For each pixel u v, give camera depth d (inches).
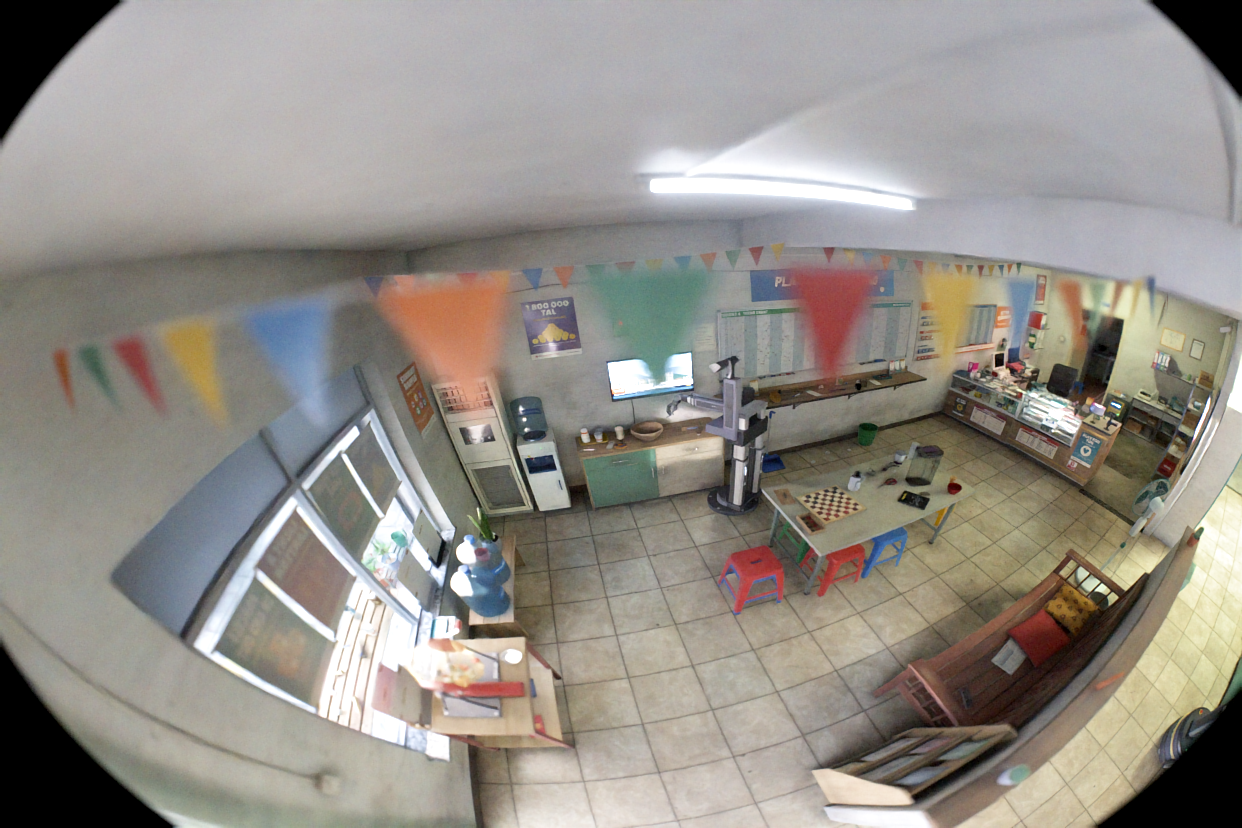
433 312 12.63
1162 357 90.90
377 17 5.34
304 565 43.68
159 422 21.10
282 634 30.84
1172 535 45.08
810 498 98.80
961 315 15.17
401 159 23.24
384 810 14.64
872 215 65.03
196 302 27.27
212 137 7.99
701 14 8.47
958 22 4.74
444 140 21.47
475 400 13.94
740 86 16.44
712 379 146.87
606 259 119.73
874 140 24.46
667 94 18.04
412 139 19.60
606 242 117.19
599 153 32.07
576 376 135.70
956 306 14.93
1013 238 37.26
